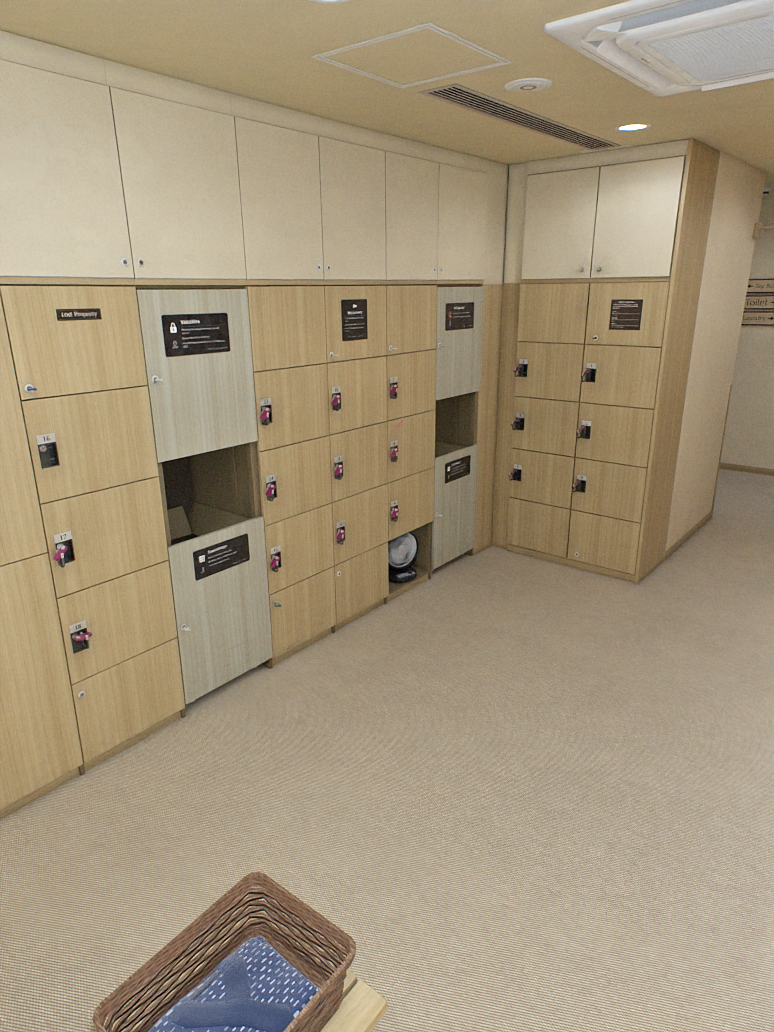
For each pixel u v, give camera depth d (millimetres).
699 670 3319
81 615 2491
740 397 6631
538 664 3372
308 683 3225
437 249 3728
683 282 3829
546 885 2148
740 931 2007
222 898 1436
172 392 2607
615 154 3747
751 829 2369
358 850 2280
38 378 2218
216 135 2555
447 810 2447
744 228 4566
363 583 3777
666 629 3709
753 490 6161
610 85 2541
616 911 2063
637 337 3893
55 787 2581
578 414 4232
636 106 2849
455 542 4475
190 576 2838
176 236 2502
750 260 4850
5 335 2120
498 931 2000
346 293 3241
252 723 2937
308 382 3156
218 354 2738
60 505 2352
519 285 4297
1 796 2395
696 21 1843
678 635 3646
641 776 2613
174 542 3348
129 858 2264
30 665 2380
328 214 3059
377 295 3416
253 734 2865
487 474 4677
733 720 2945
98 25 1941
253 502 3067
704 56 2115
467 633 3674
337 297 3200
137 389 2492
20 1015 1802
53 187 2151
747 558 4654
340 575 3606
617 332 3955
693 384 4372
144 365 2496
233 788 2563
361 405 3478
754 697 3107
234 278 2731
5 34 1998
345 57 2191
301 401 3144
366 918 2041
